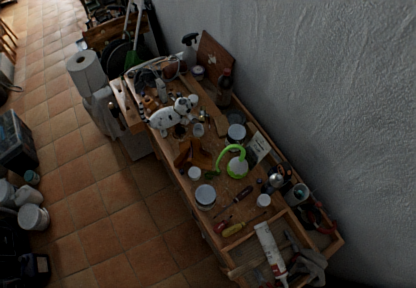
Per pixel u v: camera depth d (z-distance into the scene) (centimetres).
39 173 180.2
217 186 91.5
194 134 101.9
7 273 122.4
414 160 43.3
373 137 53.9
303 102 76.4
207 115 106.6
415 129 40.8
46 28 304.0
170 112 94.5
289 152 98.5
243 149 76.5
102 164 187.2
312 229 83.7
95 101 132.4
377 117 50.3
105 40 180.2
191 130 104.4
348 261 84.4
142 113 86.6
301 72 70.6
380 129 50.7
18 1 372.0
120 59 157.6
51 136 200.2
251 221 84.5
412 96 38.6
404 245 53.6
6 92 232.3
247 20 81.9
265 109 101.6
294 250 75.4
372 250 67.8
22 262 119.7
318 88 67.1
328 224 83.7
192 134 103.4
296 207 91.5
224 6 89.3
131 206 170.3
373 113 51.0
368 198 62.8
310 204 86.1
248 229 82.9
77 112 214.6
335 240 82.3
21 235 144.3
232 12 87.2
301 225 83.2
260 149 87.8
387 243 59.6
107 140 199.0
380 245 63.1
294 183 90.8
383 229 59.7
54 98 224.6
